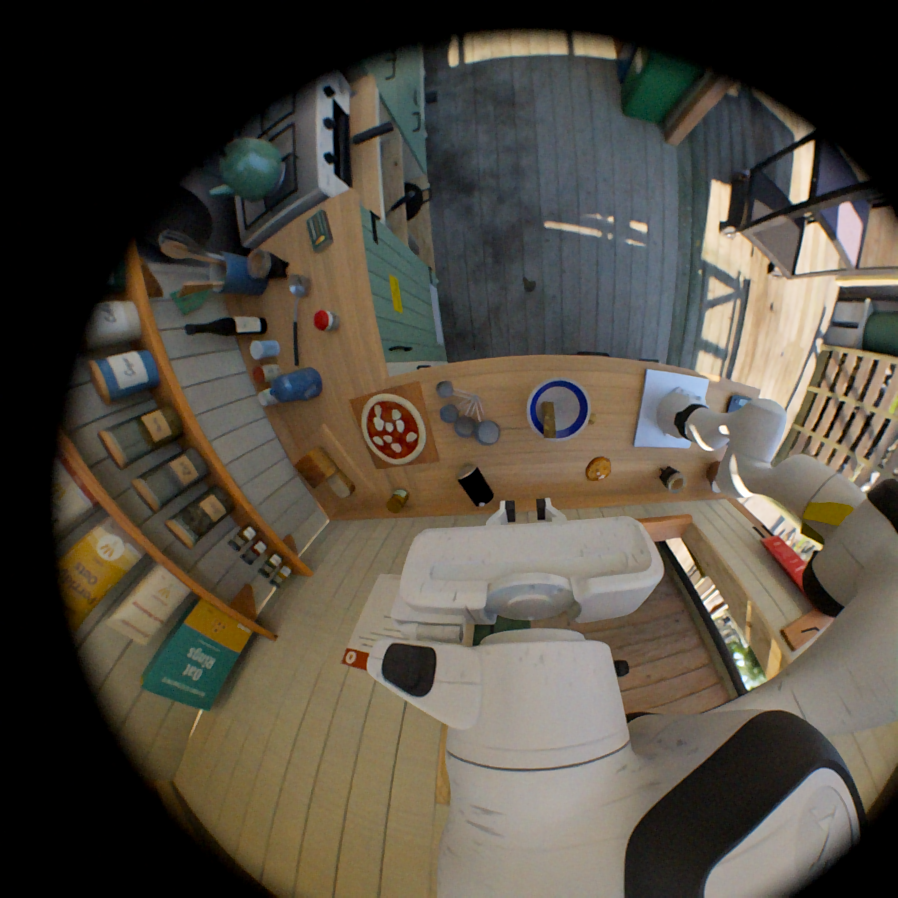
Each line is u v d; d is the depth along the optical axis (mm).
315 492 716
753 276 625
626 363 517
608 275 843
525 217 623
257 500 443
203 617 174
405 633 107
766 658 299
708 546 592
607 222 618
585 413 563
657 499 797
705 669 763
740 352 1028
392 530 741
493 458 717
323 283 291
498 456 713
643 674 833
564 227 662
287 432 551
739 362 1081
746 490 330
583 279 873
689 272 744
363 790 141
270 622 371
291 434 569
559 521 167
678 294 858
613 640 1016
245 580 365
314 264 245
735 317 867
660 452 710
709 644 852
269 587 452
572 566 133
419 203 457
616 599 113
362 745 209
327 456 620
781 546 457
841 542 109
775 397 1203
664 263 739
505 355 1186
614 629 1065
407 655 75
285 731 172
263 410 436
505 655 69
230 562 323
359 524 777
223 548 305
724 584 505
